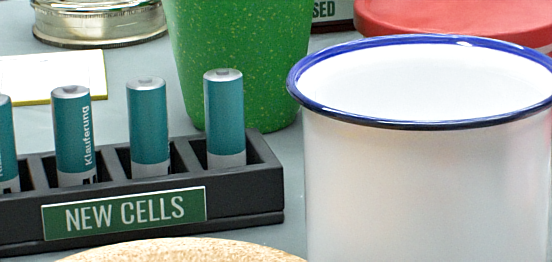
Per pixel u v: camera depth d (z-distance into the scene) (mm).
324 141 486
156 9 812
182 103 721
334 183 487
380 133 469
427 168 470
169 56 787
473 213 477
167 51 794
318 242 504
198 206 579
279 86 671
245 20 649
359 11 658
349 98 537
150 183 572
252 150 606
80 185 571
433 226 477
